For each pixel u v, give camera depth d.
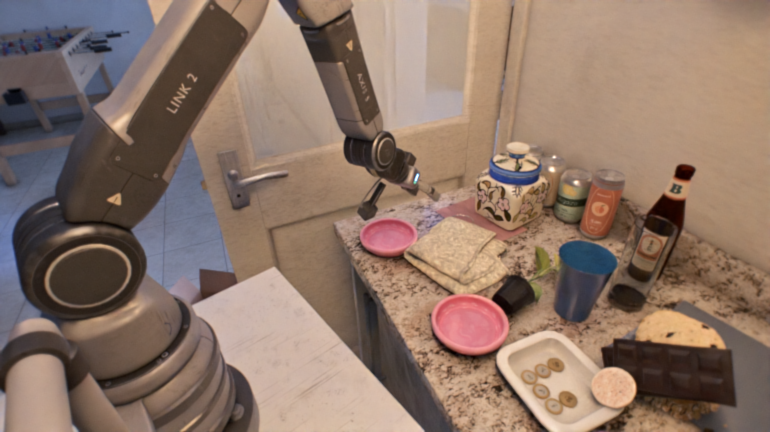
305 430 0.587
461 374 0.615
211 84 0.384
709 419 0.542
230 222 0.998
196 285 2.140
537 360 0.623
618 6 0.790
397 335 0.703
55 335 0.176
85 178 0.344
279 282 0.853
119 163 0.352
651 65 0.760
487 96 1.149
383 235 0.906
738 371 0.600
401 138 1.094
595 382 0.563
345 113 0.532
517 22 1.025
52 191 3.089
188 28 0.354
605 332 0.670
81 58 3.328
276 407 0.618
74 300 0.361
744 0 0.610
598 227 0.852
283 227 1.085
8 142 3.983
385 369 1.074
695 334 0.524
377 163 0.573
